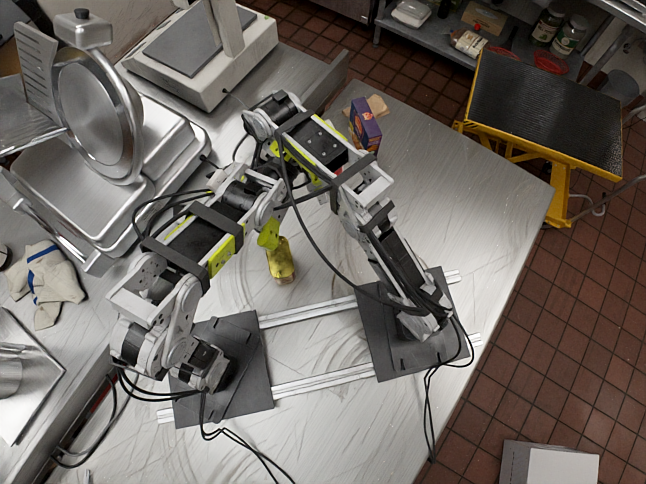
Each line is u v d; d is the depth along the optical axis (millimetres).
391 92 2183
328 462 745
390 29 2104
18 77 761
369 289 832
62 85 703
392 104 1050
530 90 1414
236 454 748
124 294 368
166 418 742
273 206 547
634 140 2113
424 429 762
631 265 1831
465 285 874
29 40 677
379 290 822
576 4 1891
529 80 1433
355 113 899
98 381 771
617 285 1793
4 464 718
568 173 1860
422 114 1039
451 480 1499
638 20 1228
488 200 950
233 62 977
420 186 961
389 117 1034
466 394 1622
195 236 447
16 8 1432
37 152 847
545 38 1987
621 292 1780
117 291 368
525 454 1347
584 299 1768
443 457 1532
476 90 1406
